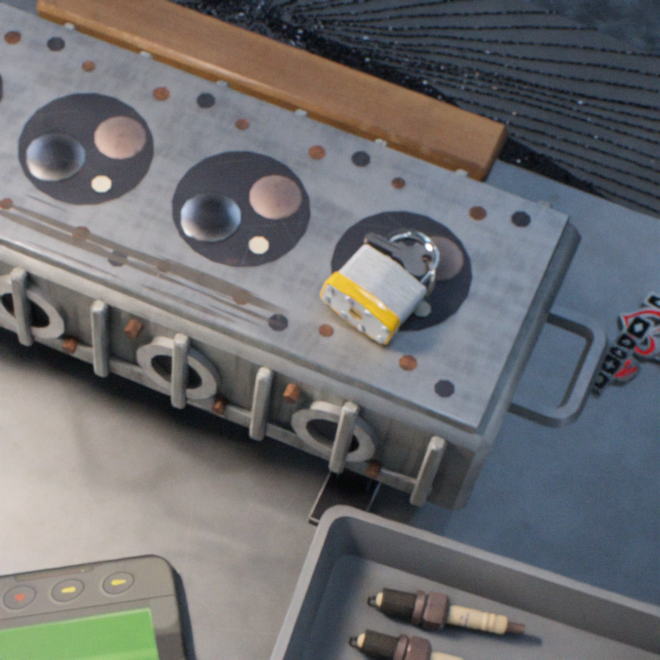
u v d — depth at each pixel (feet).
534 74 7.032
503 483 3.110
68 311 2.861
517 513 3.086
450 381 2.665
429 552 2.960
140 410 3.170
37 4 3.291
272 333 2.700
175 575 3.037
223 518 3.082
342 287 2.642
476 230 2.777
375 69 7.028
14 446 3.139
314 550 2.932
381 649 2.920
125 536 3.067
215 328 2.721
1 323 3.018
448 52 7.064
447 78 7.020
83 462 3.126
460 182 2.815
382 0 7.184
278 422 2.880
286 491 3.103
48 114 2.868
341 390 2.701
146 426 3.156
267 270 2.746
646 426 3.157
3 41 2.930
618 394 3.184
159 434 3.150
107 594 2.981
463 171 2.871
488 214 2.789
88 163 2.828
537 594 2.947
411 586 3.018
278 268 2.748
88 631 2.954
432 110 3.178
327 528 2.948
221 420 3.161
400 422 2.691
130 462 3.126
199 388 2.862
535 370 3.204
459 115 3.174
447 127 3.163
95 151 2.838
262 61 3.223
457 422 2.644
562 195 3.361
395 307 2.646
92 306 2.769
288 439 2.920
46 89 2.890
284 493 3.102
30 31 2.939
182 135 2.852
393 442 2.761
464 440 2.667
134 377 2.972
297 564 3.046
